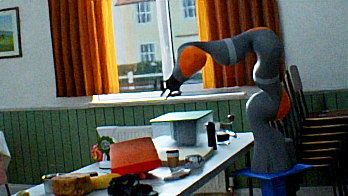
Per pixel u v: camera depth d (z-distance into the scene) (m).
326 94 4.295
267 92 2.938
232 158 2.961
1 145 4.856
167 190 2.310
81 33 5.054
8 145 5.429
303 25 4.404
